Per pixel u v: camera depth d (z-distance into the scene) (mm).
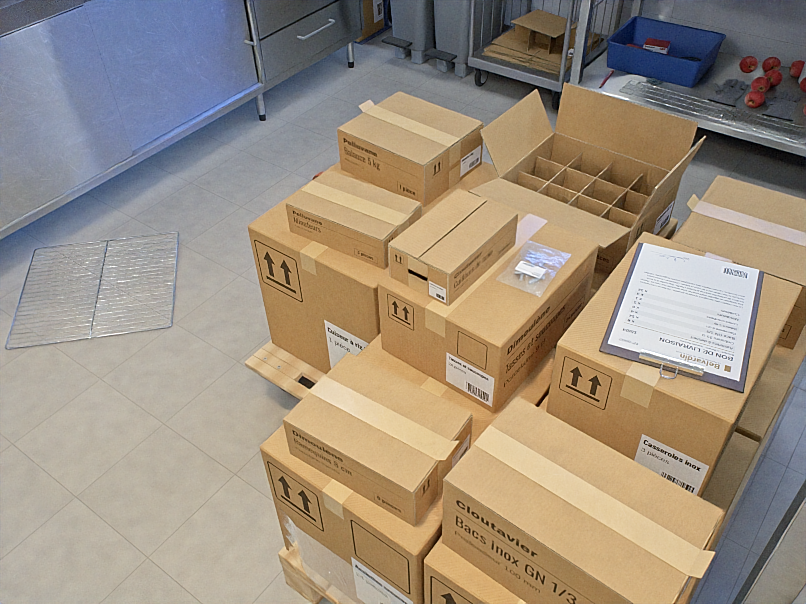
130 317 2540
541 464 1179
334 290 1838
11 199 2589
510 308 1442
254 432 2168
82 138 2714
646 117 1837
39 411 2253
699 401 1187
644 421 1271
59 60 2531
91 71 2640
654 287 1378
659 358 1234
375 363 1617
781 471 2020
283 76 3437
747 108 2987
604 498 1131
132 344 2446
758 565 1165
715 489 1366
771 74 3063
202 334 2469
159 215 2965
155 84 2902
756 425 1467
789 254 1577
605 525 1100
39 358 2414
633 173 1927
